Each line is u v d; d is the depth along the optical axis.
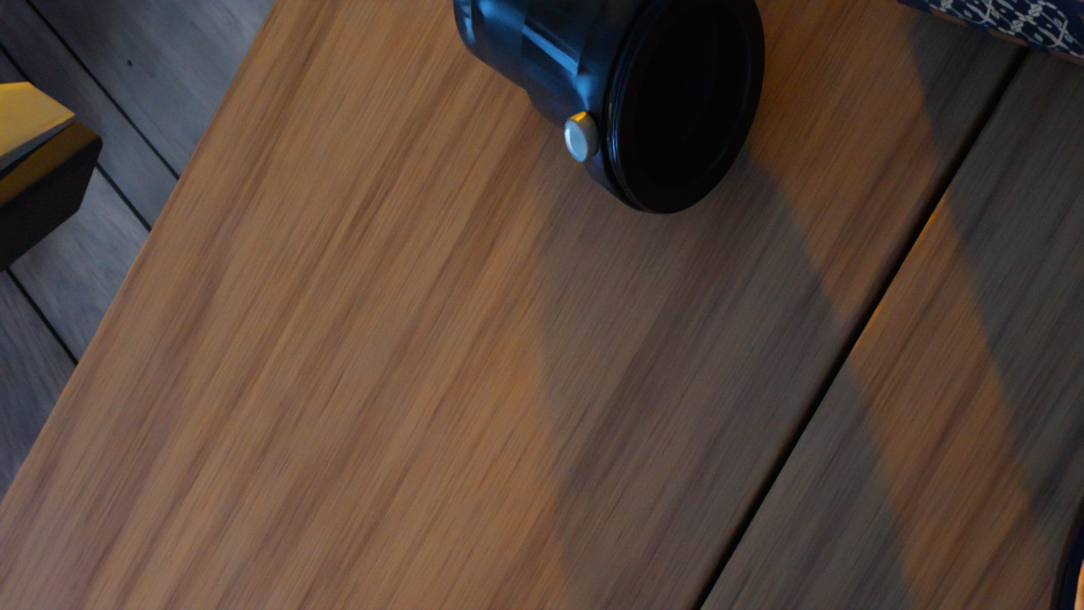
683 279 0.388
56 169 0.097
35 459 0.479
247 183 0.460
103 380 0.473
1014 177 0.354
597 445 0.391
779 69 0.386
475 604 0.399
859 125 0.374
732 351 0.379
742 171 0.386
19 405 1.581
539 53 0.375
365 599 0.415
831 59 0.380
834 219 0.373
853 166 0.373
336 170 0.446
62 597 0.464
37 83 1.653
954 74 0.365
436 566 0.407
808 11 0.386
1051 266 0.347
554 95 0.375
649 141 0.388
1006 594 0.339
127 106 1.587
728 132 0.380
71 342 1.564
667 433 0.383
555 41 0.371
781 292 0.376
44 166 0.096
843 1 0.382
